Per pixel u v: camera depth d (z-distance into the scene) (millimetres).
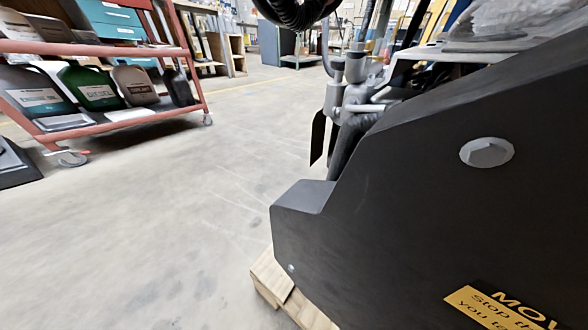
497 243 120
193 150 1281
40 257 698
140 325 549
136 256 694
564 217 98
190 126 1582
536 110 84
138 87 1393
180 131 1498
